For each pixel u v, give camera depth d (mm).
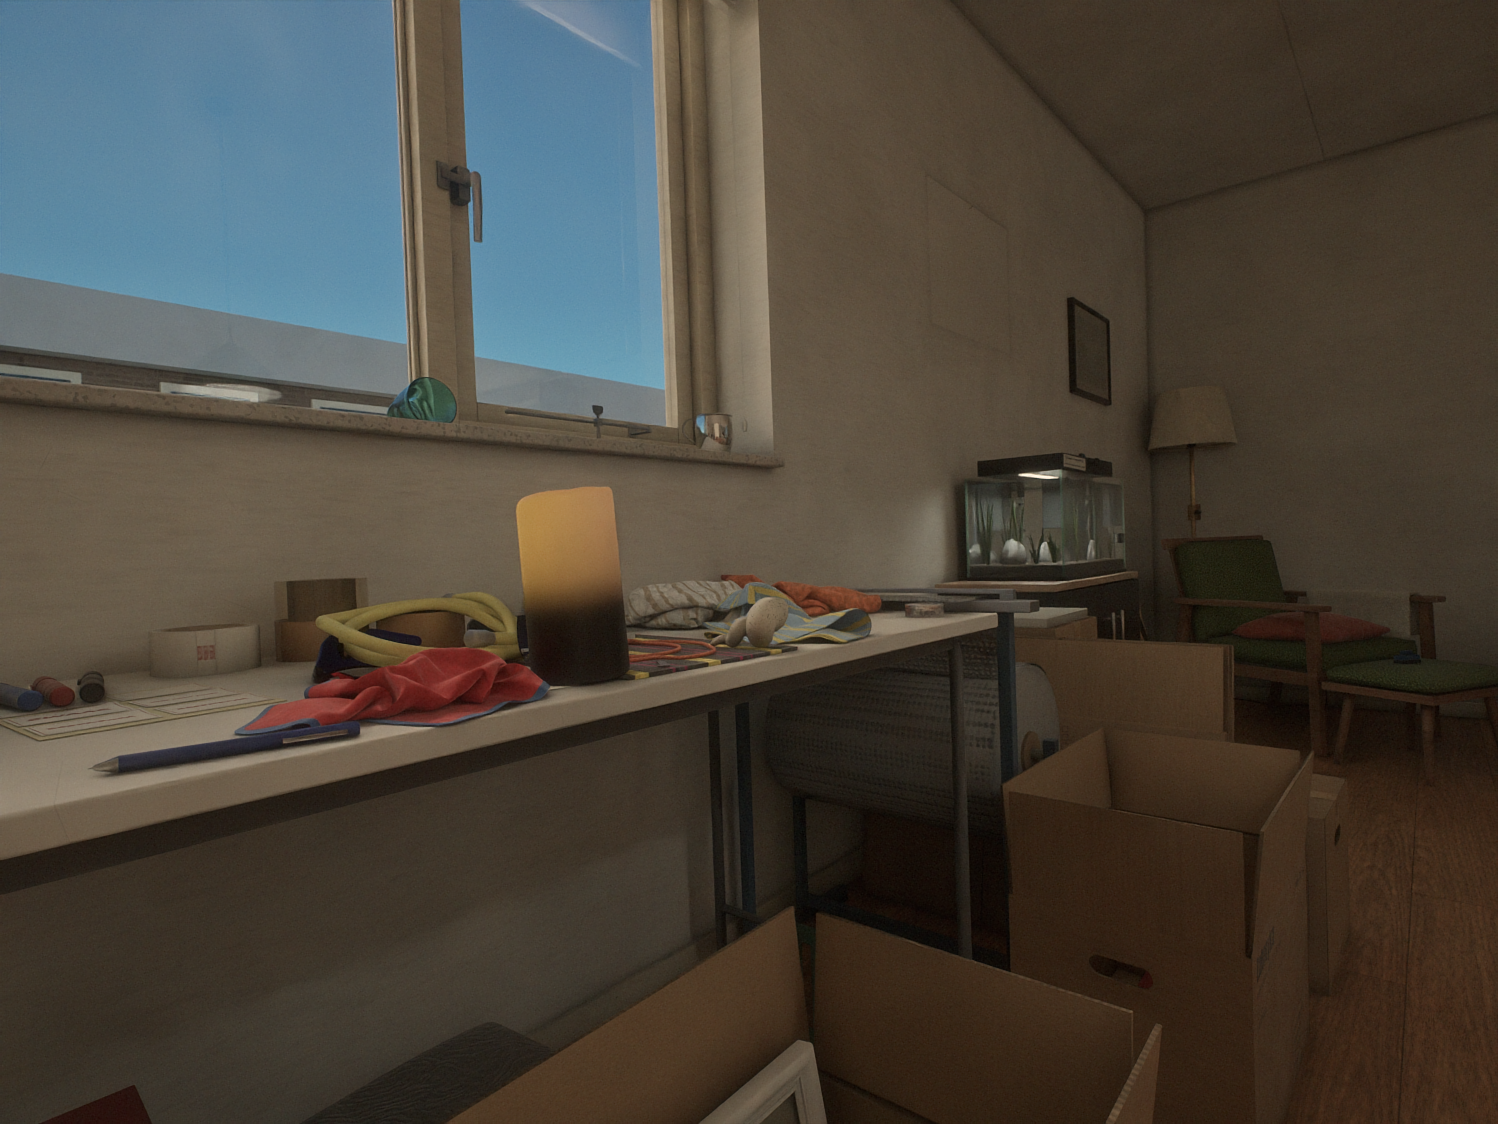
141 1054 939
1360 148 3707
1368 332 3740
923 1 2454
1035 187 3136
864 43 2191
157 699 697
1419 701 2650
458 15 1487
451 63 1475
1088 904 1143
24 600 867
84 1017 900
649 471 1564
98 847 441
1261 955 1059
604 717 661
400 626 961
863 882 2003
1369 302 3733
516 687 646
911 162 2381
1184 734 1560
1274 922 1136
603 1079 633
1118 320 3949
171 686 777
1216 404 3892
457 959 1242
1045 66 2975
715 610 1249
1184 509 4268
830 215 2053
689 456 1599
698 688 745
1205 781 1471
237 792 458
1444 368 3571
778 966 807
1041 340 3159
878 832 1977
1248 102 3275
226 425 1015
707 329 1944
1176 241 4246
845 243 2104
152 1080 947
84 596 906
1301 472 3927
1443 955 1604
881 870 1960
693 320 1936
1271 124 3459
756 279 1874
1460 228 3520
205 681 811
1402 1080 1247
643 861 1536
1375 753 3049
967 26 2689
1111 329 3860
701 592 1203
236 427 1024
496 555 1305
